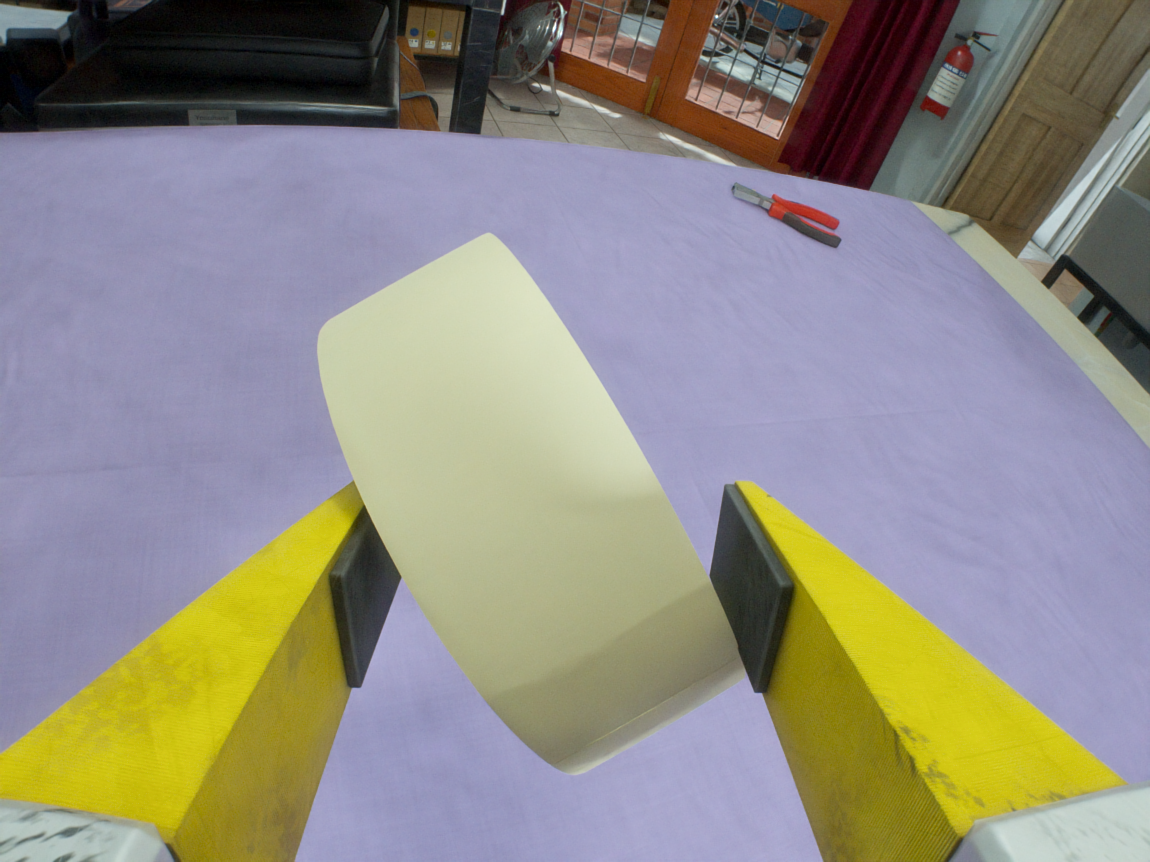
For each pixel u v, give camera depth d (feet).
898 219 3.042
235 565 0.987
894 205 3.191
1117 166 10.301
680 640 0.298
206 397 1.202
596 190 2.278
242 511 1.058
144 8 2.444
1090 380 2.453
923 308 2.366
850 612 0.238
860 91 8.312
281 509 1.084
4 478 0.939
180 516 1.014
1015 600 1.395
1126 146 10.070
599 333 1.676
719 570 0.363
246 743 0.168
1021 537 1.566
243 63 2.421
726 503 0.356
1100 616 1.434
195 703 0.166
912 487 1.582
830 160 8.894
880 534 1.432
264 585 0.230
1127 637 1.405
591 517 0.274
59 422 1.054
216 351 1.291
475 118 2.672
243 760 0.165
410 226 1.809
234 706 0.168
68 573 0.876
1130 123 9.804
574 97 9.976
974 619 1.321
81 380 1.135
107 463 1.033
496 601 0.270
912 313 2.301
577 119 9.240
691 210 2.370
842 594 0.250
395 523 0.270
